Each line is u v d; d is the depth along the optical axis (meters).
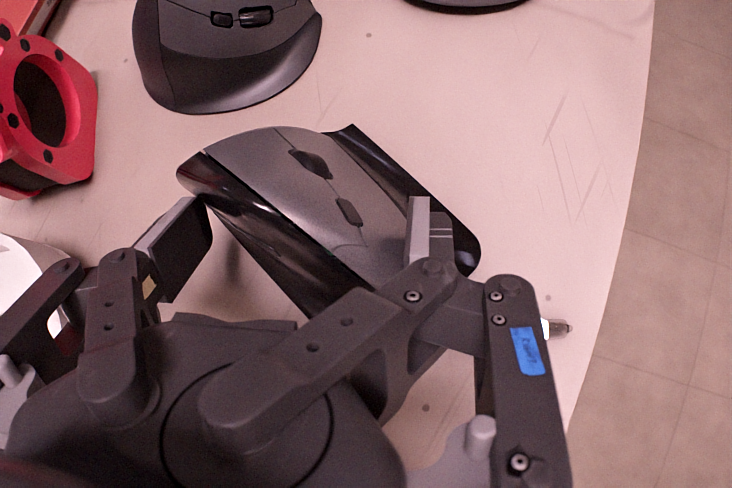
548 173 0.188
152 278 0.130
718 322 0.868
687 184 0.928
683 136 0.946
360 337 0.083
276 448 0.070
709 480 0.812
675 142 0.947
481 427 0.070
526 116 0.193
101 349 0.079
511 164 0.191
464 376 0.179
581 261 0.180
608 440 0.869
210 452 0.070
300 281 0.177
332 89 0.208
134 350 0.079
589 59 0.193
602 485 0.853
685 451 0.834
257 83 0.209
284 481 0.065
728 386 0.841
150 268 0.129
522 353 0.082
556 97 0.193
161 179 0.214
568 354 0.175
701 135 0.940
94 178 0.220
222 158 0.139
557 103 0.192
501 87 0.197
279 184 0.124
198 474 0.066
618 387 0.884
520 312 0.093
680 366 0.869
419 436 0.178
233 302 0.198
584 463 0.868
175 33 0.178
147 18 0.176
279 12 0.193
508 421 0.070
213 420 0.065
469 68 0.201
